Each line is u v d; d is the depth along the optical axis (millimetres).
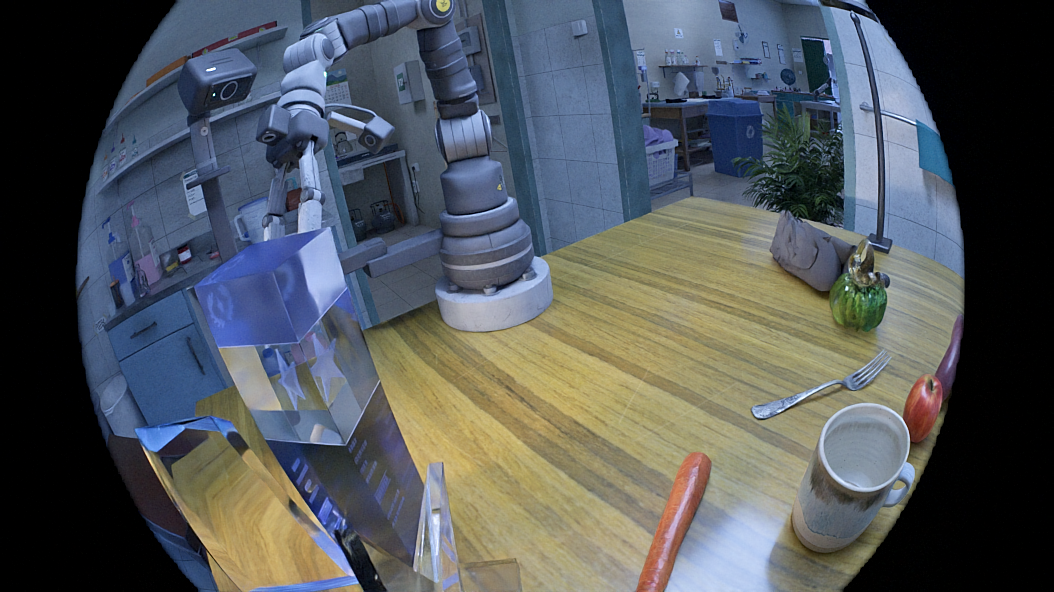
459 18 2770
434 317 693
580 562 285
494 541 316
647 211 2279
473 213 608
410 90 3537
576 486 358
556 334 592
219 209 434
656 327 564
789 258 598
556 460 391
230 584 247
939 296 437
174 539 679
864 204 1174
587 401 460
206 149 404
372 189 4841
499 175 607
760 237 770
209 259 1531
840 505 196
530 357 553
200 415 512
